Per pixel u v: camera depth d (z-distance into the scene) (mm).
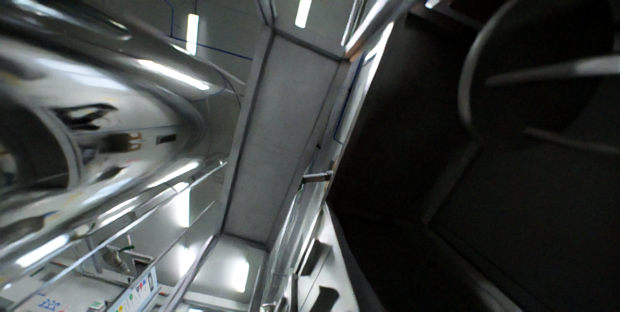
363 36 337
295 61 517
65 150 370
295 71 527
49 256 434
